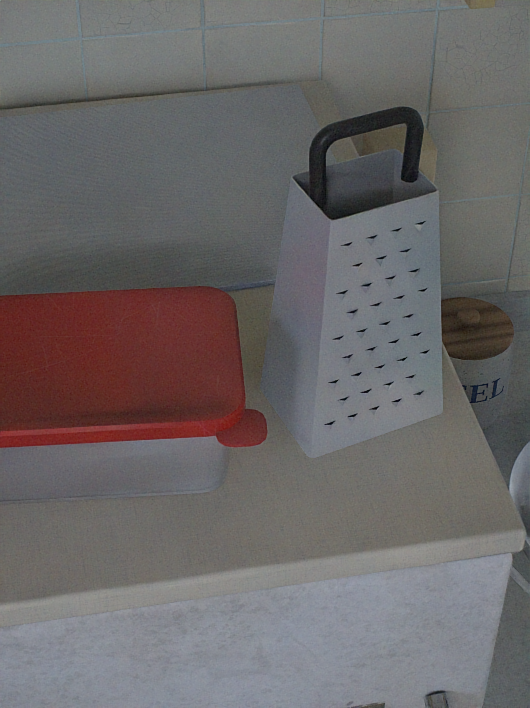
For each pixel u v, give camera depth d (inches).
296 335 31.15
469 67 49.18
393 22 47.34
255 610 30.46
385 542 30.07
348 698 33.61
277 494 31.20
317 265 29.25
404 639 32.36
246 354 35.07
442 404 33.22
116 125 43.55
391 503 30.99
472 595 31.69
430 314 31.15
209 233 38.88
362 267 29.34
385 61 48.34
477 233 54.54
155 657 30.93
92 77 46.51
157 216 39.54
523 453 46.12
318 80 48.38
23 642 29.64
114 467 31.86
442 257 55.04
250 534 30.24
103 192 40.51
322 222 28.54
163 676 31.48
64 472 31.72
